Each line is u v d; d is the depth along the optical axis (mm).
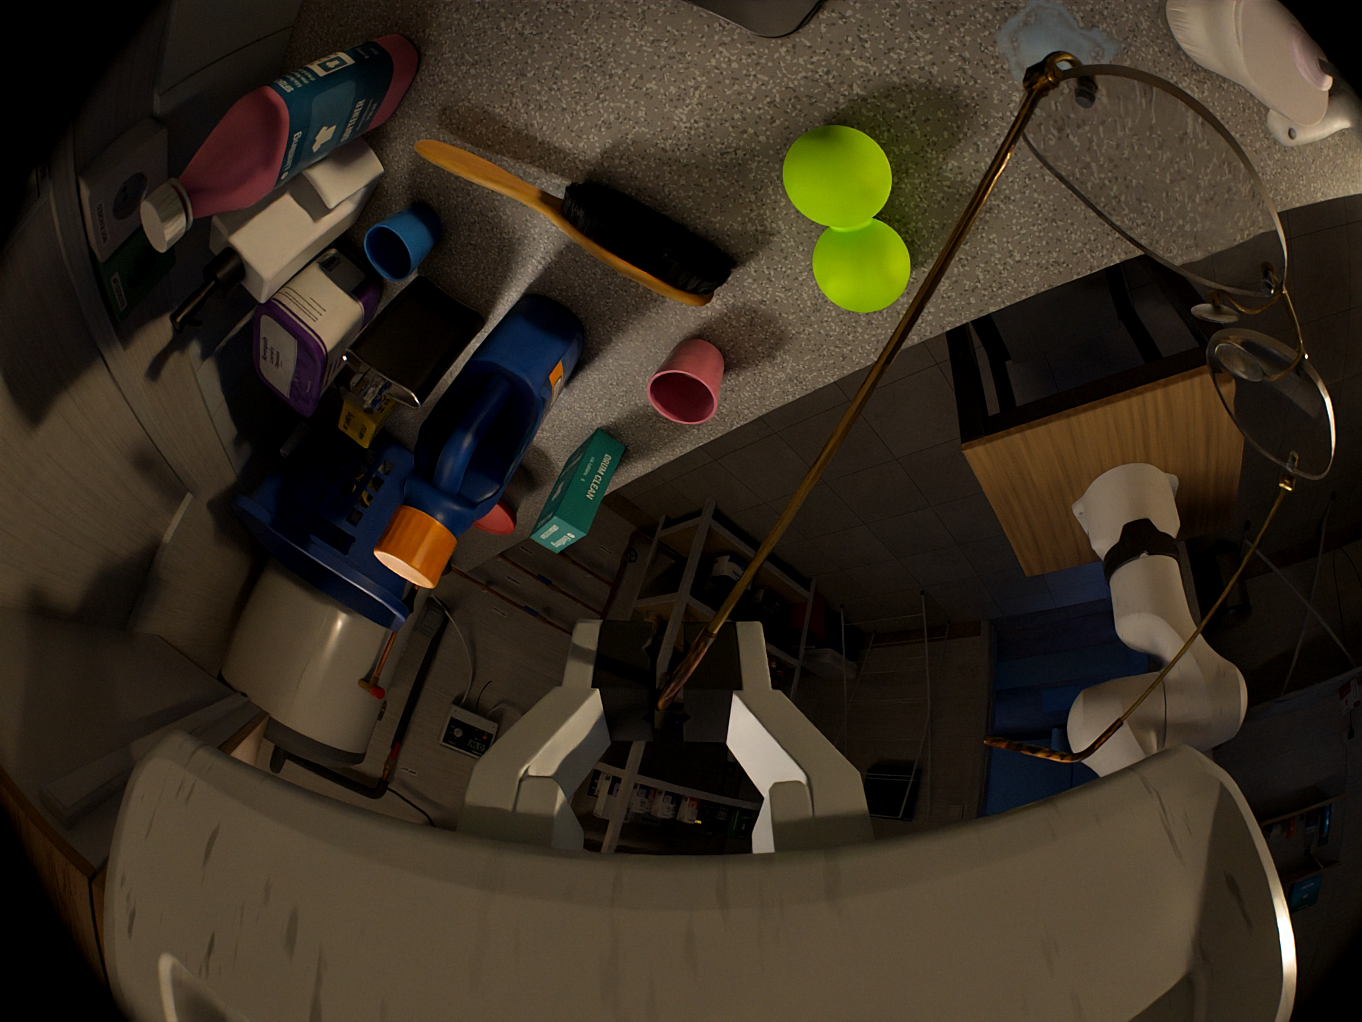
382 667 1021
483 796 54
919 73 173
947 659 2667
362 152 246
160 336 246
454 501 328
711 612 2080
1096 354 1076
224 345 397
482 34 178
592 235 284
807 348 373
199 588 662
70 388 114
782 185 262
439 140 253
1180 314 417
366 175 258
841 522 2155
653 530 2522
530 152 264
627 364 435
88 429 164
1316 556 1036
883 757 2610
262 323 299
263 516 458
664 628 2250
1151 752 325
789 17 155
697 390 423
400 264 328
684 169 265
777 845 53
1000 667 3196
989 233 245
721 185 271
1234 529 1326
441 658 1635
